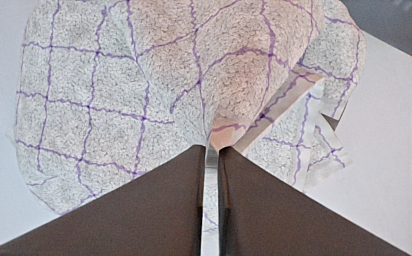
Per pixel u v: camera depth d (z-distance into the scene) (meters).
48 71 0.194
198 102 0.121
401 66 0.251
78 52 0.184
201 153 0.098
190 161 0.088
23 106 0.206
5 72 0.238
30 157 0.197
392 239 0.275
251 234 0.051
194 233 0.054
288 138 0.192
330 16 0.187
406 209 0.271
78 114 0.189
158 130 0.186
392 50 0.249
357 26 0.203
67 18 0.187
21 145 0.203
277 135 0.192
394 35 0.206
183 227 0.052
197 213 0.063
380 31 0.204
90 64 0.184
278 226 0.053
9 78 0.239
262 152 0.192
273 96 0.155
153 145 0.186
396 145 0.261
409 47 0.214
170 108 0.135
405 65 0.251
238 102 0.106
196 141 0.123
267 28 0.123
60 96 0.191
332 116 0.199
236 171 0.081
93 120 0.187
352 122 0.256
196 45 0.135
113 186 0.185
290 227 0.053
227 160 0.091
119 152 0.185
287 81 0.160
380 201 0.268
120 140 0.186
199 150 0.100
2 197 0.253
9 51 0.236
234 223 0.057
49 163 0.191
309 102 0.186
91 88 0.186
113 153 0.185
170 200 0.061
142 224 0.052
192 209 0.060
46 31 0.191
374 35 0.207
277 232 0.051
